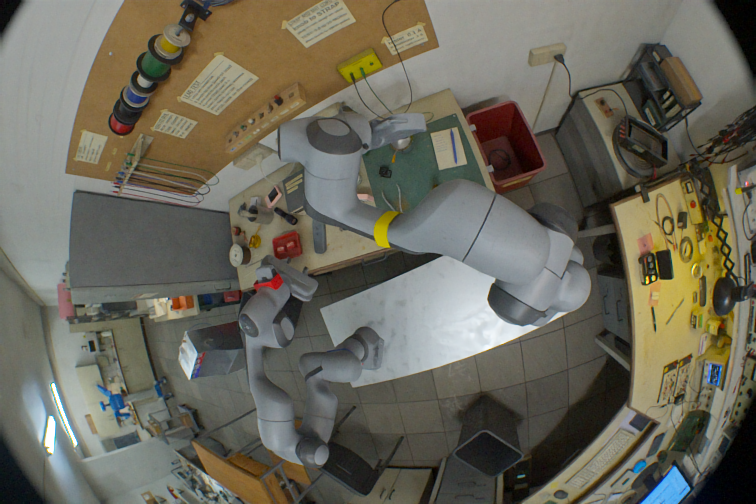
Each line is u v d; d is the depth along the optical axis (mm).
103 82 329
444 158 869
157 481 1912
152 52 294
